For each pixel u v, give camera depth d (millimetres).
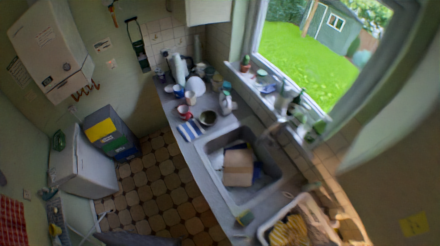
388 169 127
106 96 1151
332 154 555
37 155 630
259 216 676
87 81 701
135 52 986
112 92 1166
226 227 642
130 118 1548
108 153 1359
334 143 530
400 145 102
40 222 331
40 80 417
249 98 1076
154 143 1872
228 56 1080
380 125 209
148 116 1697
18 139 400
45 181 631
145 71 1164
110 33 769
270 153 899
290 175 811
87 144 1137
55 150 815
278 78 889
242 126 1033
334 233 416
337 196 562
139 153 1694
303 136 740
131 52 1003
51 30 305
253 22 826
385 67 262
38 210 380
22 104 462
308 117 767
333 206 598
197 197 1510
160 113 1777
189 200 1484
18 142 394
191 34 1177
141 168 1655
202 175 809
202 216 1386
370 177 168
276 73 885
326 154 592
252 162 949
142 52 1061
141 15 808
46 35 296
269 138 898
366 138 248
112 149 1350
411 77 125
